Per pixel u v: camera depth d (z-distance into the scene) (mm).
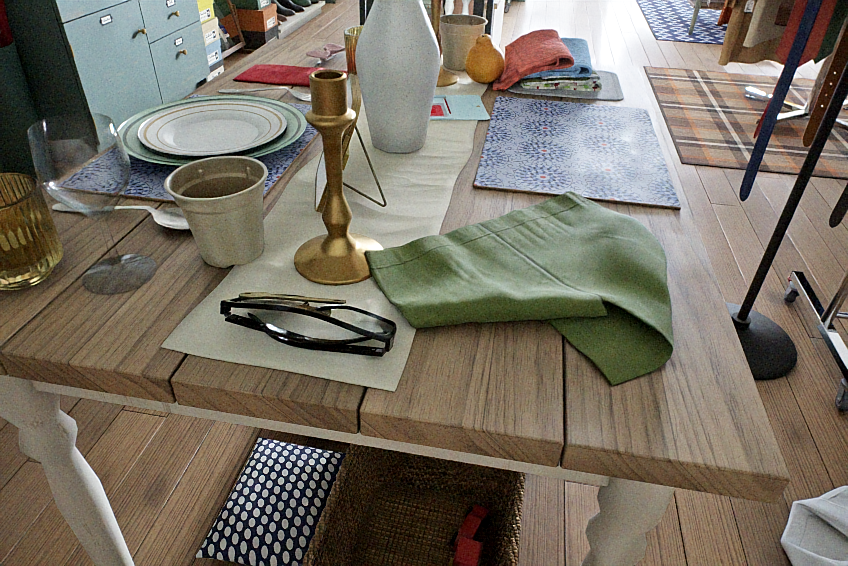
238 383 466
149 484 1233
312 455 1219
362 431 460
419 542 1135
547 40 1086
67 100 2275
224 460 1286
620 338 516
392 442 556
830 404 1463
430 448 551
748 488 419
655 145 858
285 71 1087
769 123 1273
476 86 1059
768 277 1899
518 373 483
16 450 1293
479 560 1047
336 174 544
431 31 745
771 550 1150
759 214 2234
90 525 748
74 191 711
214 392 466
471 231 650
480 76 1045
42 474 1246
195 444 1318
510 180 755
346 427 461
